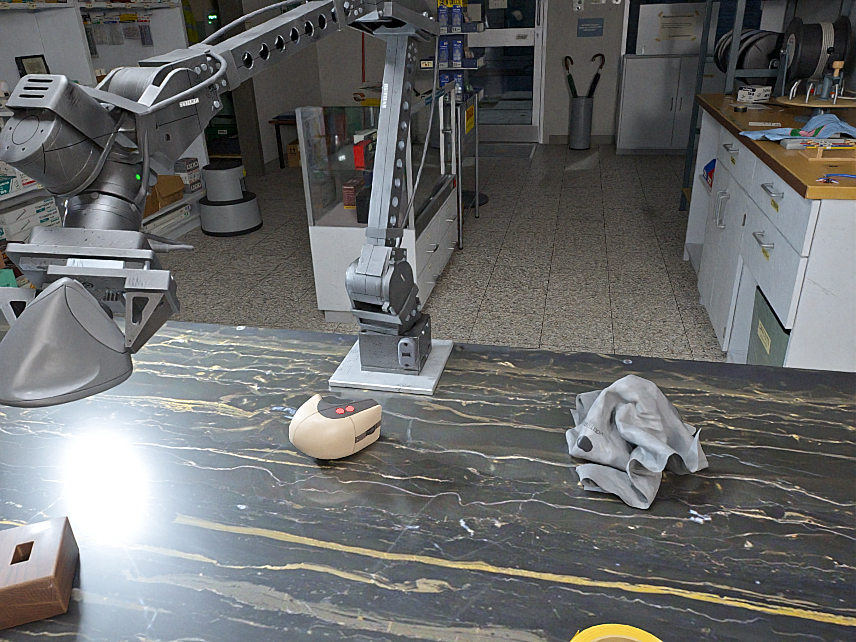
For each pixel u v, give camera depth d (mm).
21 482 832
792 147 1973
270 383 1035
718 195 2562
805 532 710
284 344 1156
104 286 509
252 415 954
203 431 921
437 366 1047
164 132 550
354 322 2968
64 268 491
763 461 821
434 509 762
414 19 865
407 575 674
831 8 3271
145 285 495
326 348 1137
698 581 655
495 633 608
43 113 492
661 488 782
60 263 500
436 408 955
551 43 6310
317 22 739
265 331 1207
